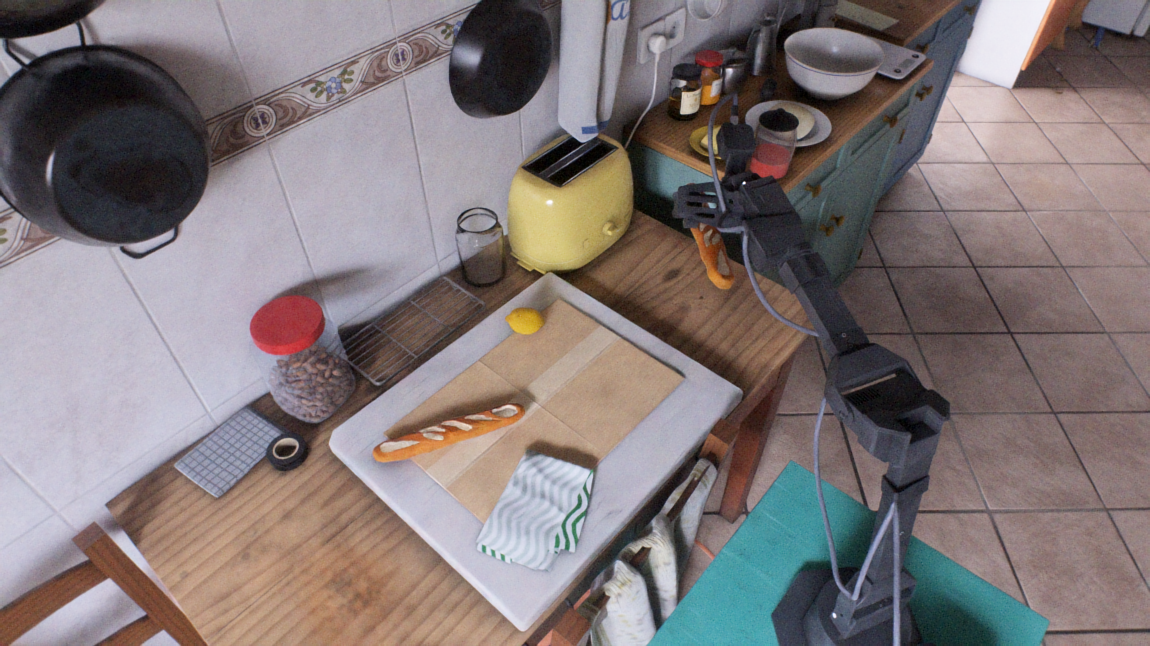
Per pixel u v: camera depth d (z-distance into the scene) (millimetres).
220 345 1182
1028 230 2821
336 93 1117
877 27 2130
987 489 2041
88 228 842
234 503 1146
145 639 1178
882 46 1988
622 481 1137
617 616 1059
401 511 1104
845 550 1138
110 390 1071
